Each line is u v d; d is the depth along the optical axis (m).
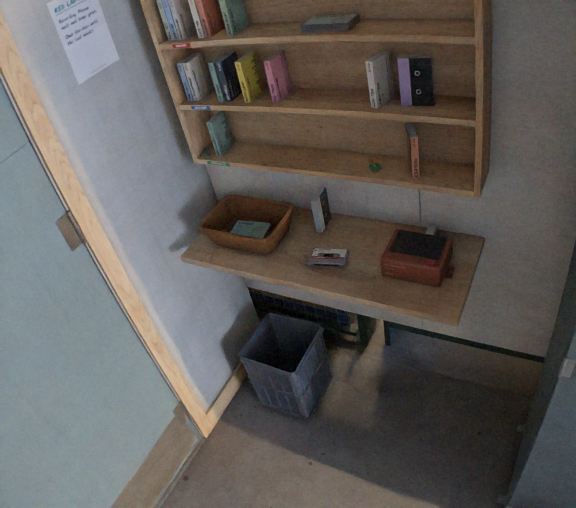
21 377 1.117
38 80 1.020
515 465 1.496
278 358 2.035
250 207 1.501
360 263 1.293
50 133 1.068
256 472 1.724
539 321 1.370
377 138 1.228
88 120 1.169
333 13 1.056
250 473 1.725
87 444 1.342
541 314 1.350
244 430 1.867
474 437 1.649
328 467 1.686
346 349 2.063
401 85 1.026
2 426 1.080
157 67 1.332
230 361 1.950
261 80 1.245
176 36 1.189
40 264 1.124
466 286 1.160
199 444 1.852
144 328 1.469
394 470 1.626
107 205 1.278
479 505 1.463
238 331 1.963
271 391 1.831
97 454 1.382
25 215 1.064
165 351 1.573
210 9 1.124
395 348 2.015
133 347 1.457
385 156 1.243
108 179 1.264
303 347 1.947
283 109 1.168
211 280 1.747
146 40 1.274
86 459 1.345
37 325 1.142
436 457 1.627
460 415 1.726
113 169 1.273
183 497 1.694
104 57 1.166
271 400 1.886
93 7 1.098
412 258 1.179
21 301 1.091
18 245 1.061
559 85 0.926
